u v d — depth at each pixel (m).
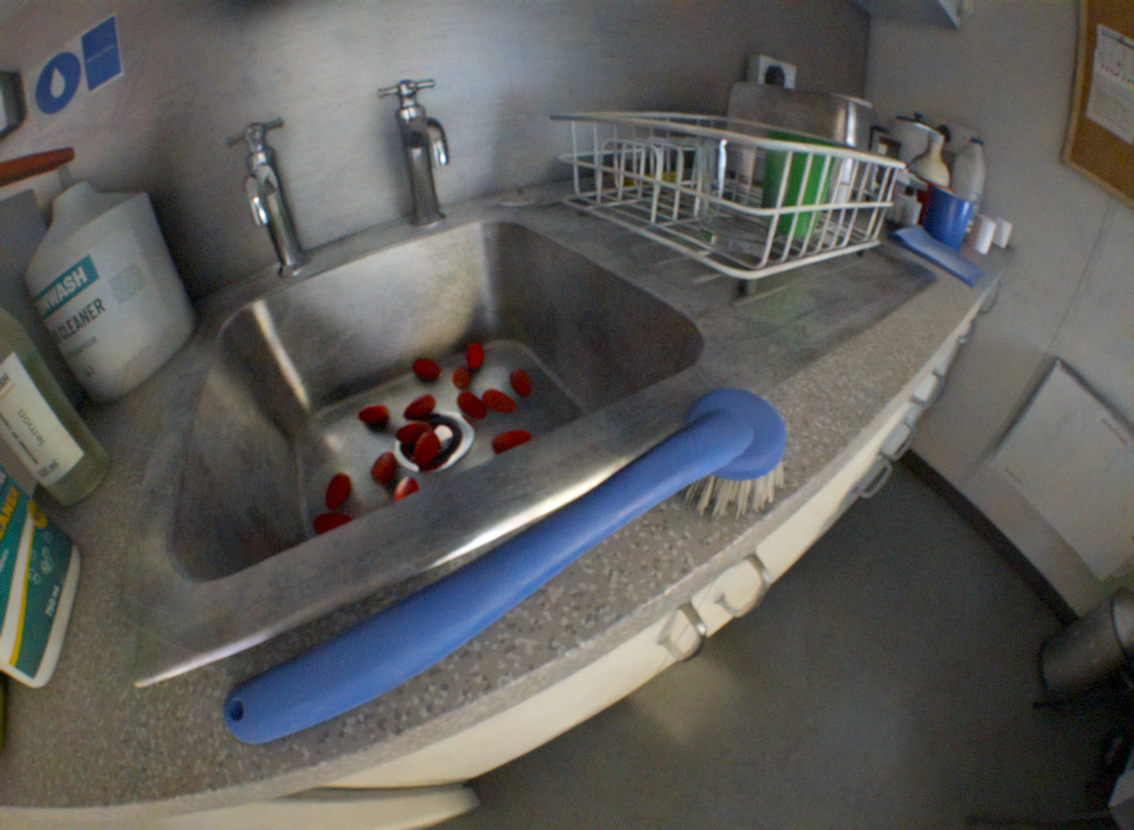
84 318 0.192
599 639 0.130
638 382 0.355
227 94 0.282
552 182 0.612
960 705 0.620
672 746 0.730
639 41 0.503
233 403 0.300
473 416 0.449
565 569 0.147
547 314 0.465
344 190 0.455
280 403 0.418
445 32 0.379
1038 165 0.458
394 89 0.340
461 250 0.469
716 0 0.487
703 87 0.613
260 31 0.253
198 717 0.090
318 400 0.467
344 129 0.403
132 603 0.116
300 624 0.127
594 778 0.689
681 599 0.160
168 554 0.141
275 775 0.083
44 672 0.065
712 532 0.155
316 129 0.382
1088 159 0.303
